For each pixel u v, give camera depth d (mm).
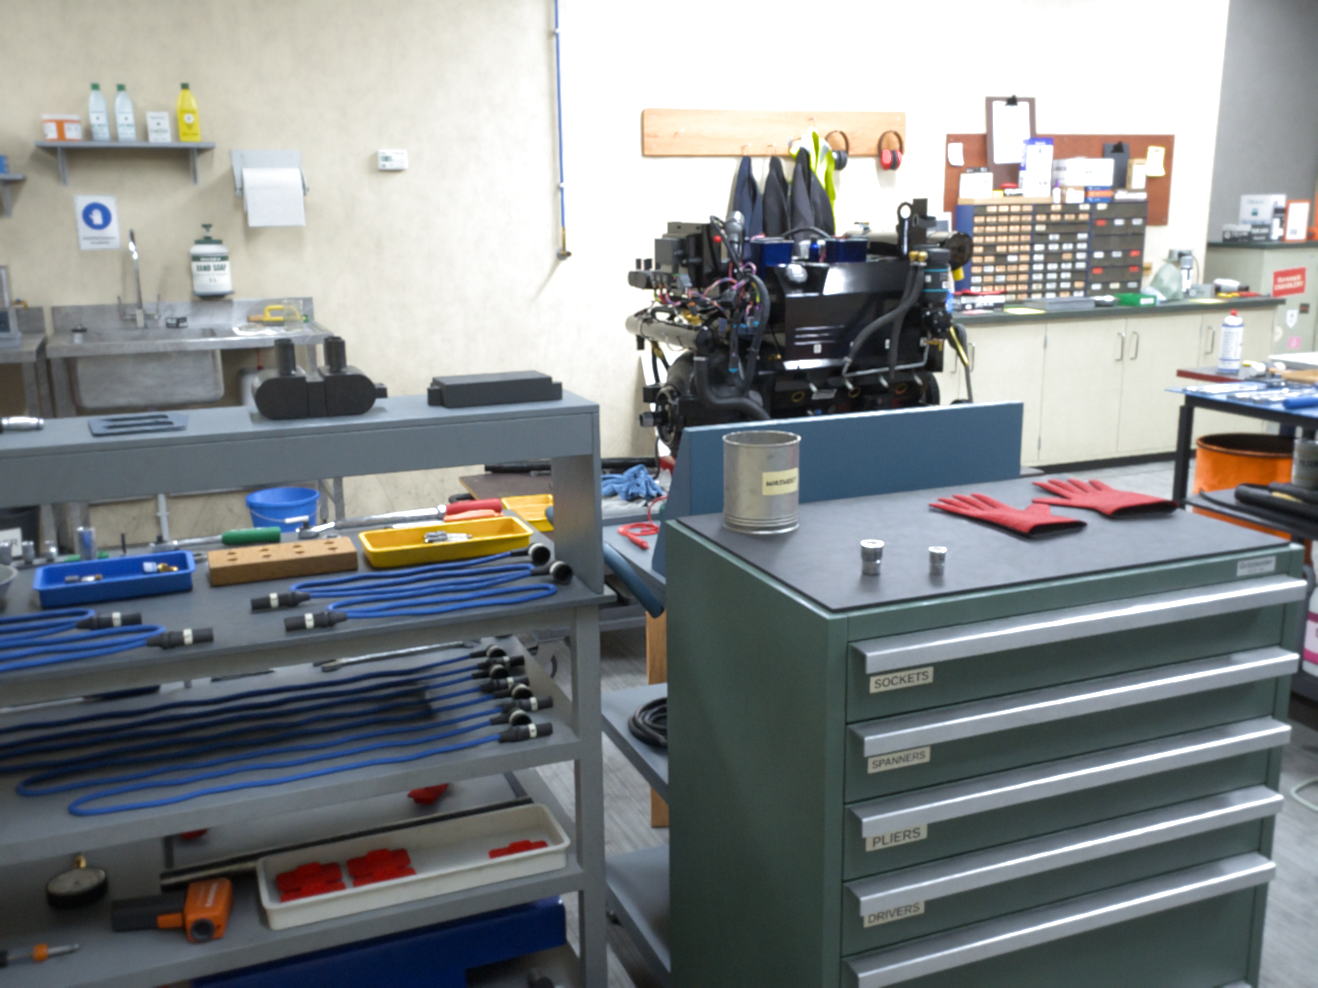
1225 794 1627
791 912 1497
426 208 5474
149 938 1721
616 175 5762
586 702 1814
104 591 1769
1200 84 6885
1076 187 6544
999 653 1437
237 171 5157
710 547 1618
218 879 1783
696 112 5823
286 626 1624
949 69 6290
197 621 1681
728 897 1674
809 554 1559
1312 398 3193
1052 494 1852
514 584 1823
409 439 1626
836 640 1349
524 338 5761
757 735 1537
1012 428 2076
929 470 2031
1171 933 1643
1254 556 1556
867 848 1425
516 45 5472
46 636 1632
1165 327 6397
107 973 1645
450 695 1970
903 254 4168
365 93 5282
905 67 6196
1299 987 2270
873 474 1993
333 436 1589
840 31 6027
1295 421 3176
